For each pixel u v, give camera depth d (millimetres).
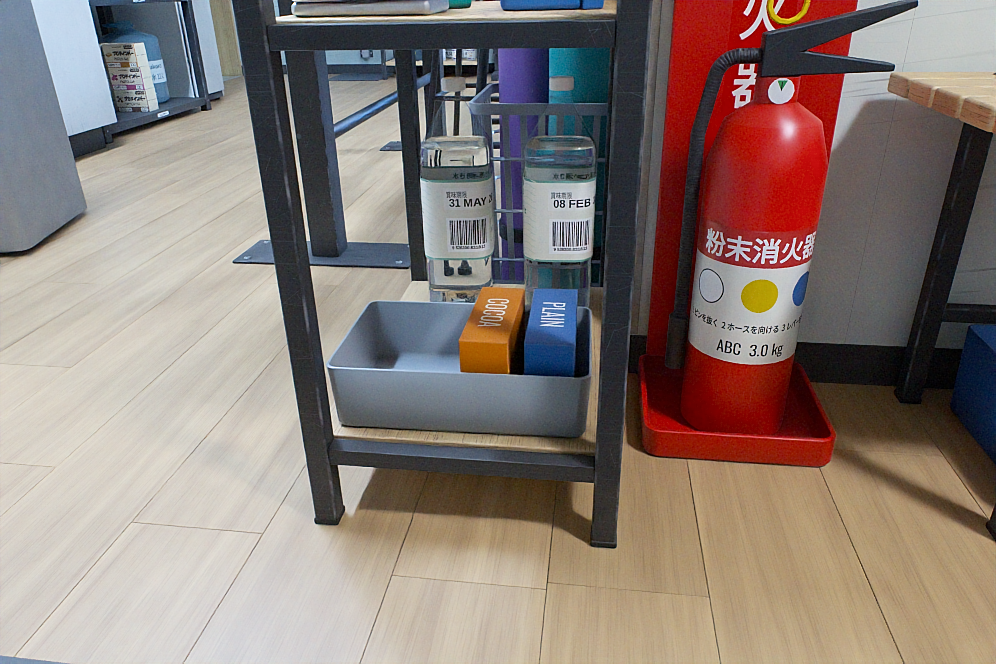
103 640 646
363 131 2833
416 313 881
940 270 888
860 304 974
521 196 1233
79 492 837
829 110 851
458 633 645
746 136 749
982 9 809
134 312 1298
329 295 1350
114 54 2918
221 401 1013
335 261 1497
